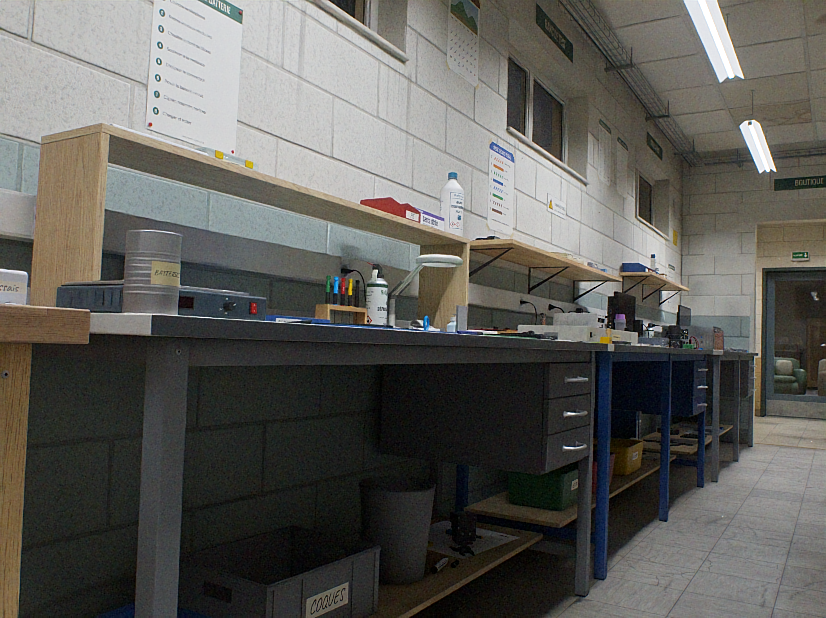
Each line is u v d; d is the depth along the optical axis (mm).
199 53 1837
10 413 759
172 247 937
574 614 2314
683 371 4287
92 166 1297
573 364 2343
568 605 2395
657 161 6374
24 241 1446
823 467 5565
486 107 3315
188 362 977
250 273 1993
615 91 5198
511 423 2208
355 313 2127
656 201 6866
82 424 1559
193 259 1756
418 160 2790
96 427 1588
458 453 2297
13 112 1422
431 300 2613
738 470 5308
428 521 2054
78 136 1327
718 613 2354
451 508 3039
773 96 5457
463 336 1597
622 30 4443
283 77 2116
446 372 2339
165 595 933
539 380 2168
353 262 2330
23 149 1445
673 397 4308
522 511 2953
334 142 2330
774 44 4538
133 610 1428
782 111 5784
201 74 1843
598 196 4832
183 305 1065
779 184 6881
